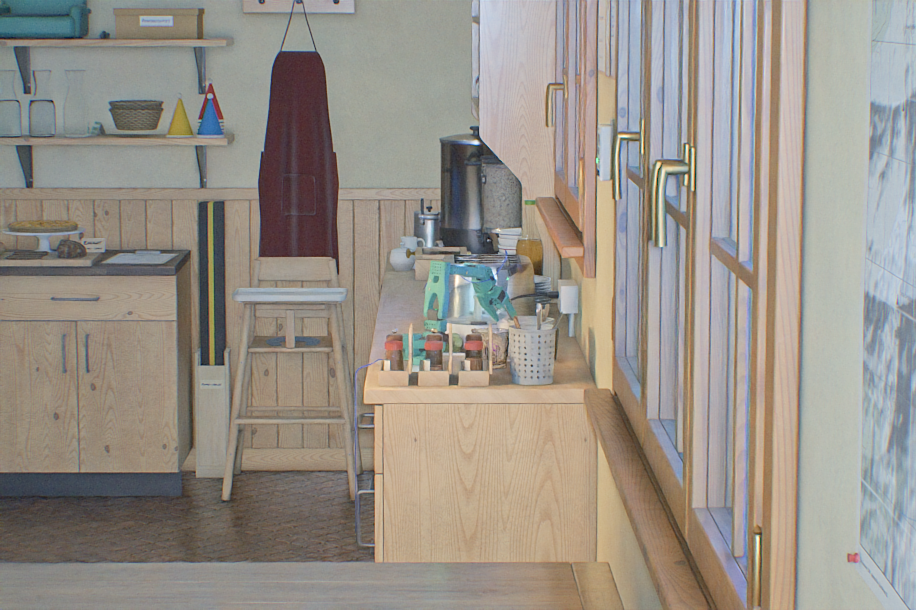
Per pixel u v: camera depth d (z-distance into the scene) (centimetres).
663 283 386.3
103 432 853.0
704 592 310.8
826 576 232.7
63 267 842.5
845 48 221.9
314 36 888.4
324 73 883.5
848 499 220.4
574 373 575.5
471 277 594.7
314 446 908.5
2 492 862.1
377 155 894.5
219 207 887.2
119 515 830.4
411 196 895.9
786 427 248.6
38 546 783.3
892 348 197.3
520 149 702.8
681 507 334.0
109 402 851.6
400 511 555.6
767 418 252.5
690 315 322.4
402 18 887.9
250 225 897.2
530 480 555.0
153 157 893.6
